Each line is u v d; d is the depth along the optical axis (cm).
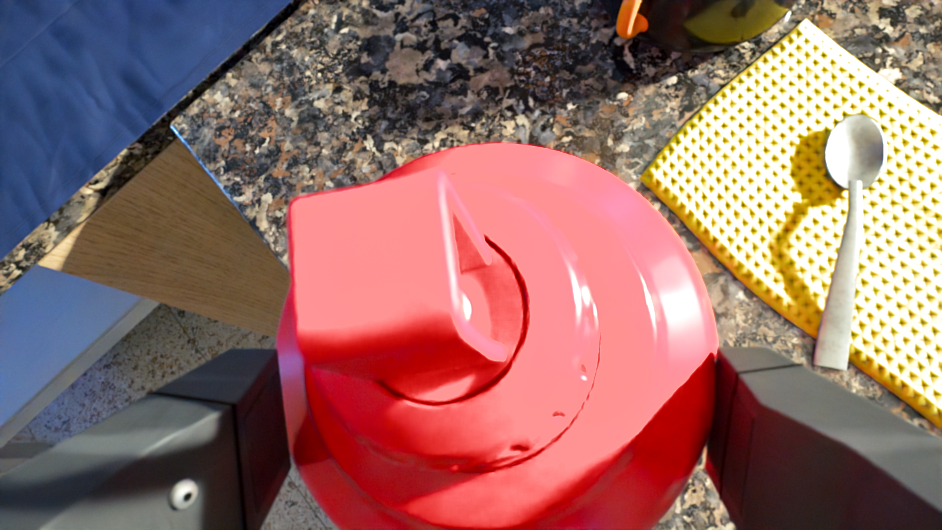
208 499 9.7
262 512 10.9
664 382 10.9
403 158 37.6
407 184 6.4
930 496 7.5
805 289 31.6
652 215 12.3
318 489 12.0
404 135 37.9
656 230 12.0
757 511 10.0
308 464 12.0
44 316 120.0
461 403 8.5
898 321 30.4
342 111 39.1
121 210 46.8
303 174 38.5
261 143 39.6
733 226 33.0
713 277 32.6
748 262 32.4
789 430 9.3
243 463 10.1
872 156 32.3
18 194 43.2
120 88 43.9
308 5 41.7
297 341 6.2
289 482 127.3
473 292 9.0
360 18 40.7
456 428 8.5
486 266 9.1
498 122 37.0
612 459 10.4
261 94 40.5
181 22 44.4
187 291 59.5
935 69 33.3
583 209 11.6
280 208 38.2
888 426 8.9
